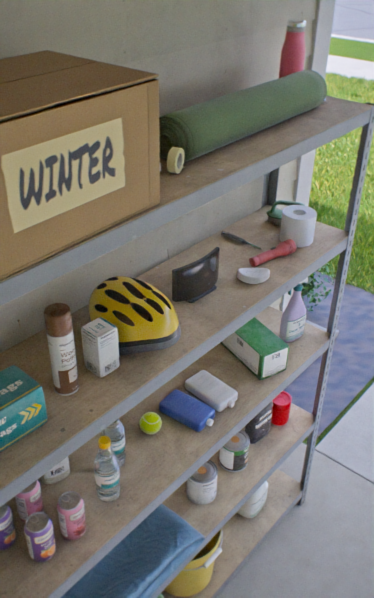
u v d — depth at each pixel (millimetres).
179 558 1909
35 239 983
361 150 1882
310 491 2808
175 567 1892
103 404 1327
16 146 890
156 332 1425
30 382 1238
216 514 2085
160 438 1811
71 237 1045
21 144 895
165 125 1368
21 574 1443
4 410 1173
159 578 1848
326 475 2887
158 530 1979
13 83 1003
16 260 968
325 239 1982
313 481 2856
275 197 2174
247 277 1735
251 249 1922
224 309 1639
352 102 1818
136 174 1117
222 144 1449
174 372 1462
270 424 2384
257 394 1975
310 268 1856
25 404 1210
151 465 1724
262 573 2464
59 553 1490
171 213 1224
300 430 2419
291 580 2439
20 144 894
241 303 1664
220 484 2192
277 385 2013
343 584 2427
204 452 1766
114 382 1388
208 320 1596
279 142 1512
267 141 1518
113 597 1758
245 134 1507
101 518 1576
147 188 1155
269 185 2170
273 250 1850
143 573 1822
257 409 1944
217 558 2409
